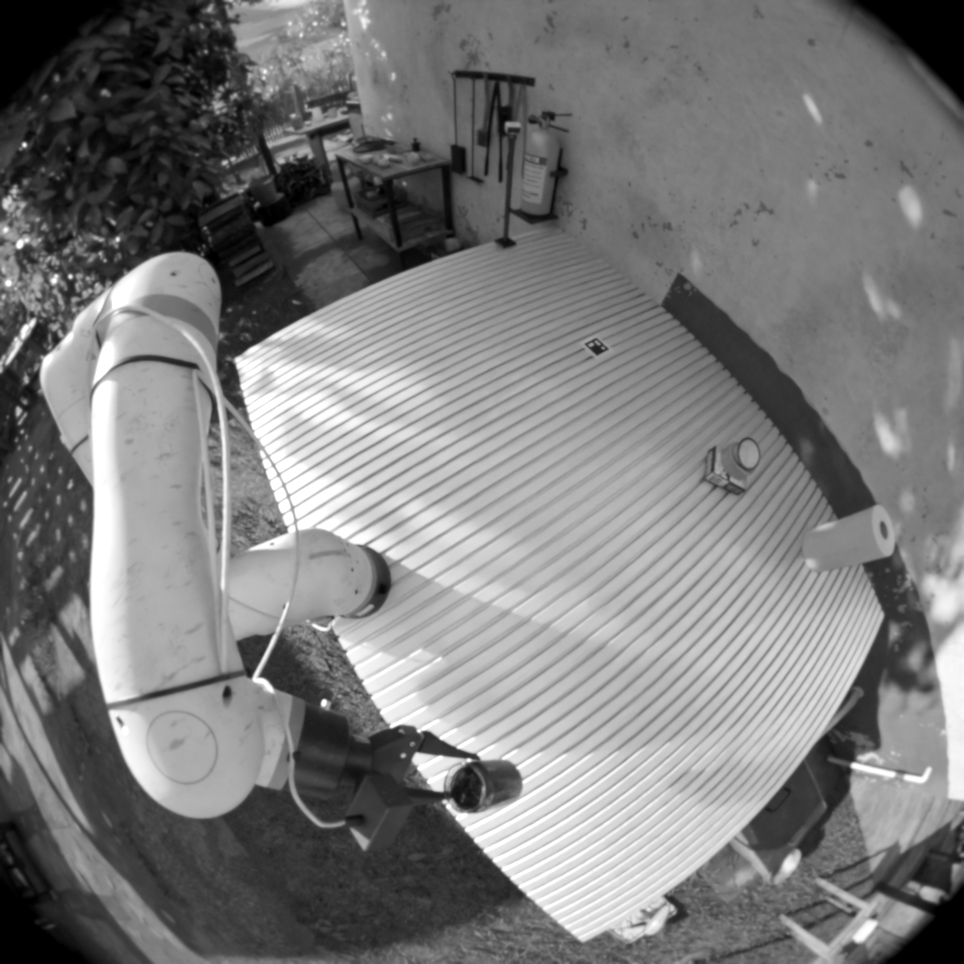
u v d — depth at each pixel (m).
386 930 0.739
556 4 0.348
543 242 1.041
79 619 1.174
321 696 1.195
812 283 0.537
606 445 0.747
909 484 0.495
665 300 1.015
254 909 0.688
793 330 0.668
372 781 0.234
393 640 0.599
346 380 0.804
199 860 0.764
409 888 0.870
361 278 2.061
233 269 1.943
